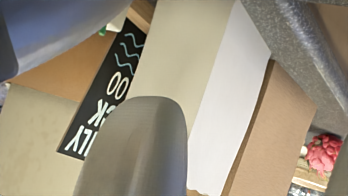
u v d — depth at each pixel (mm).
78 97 1047
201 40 711
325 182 1835
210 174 800
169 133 113
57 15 51
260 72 851
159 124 112
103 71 867
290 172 1103
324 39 826
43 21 50
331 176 85
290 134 1047
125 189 108
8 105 1180
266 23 745
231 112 783
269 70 900
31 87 1112
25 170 1127
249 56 786
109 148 114
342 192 81
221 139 786
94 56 1043
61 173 1079
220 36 690
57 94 1075
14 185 1136
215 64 692
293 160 1100
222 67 715
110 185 110
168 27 730
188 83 709
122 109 118
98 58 1038
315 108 1111
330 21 897
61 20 52
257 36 792
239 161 902
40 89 1099
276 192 1071
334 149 1335
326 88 963
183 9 721
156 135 111
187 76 713
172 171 113
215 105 731
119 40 863
